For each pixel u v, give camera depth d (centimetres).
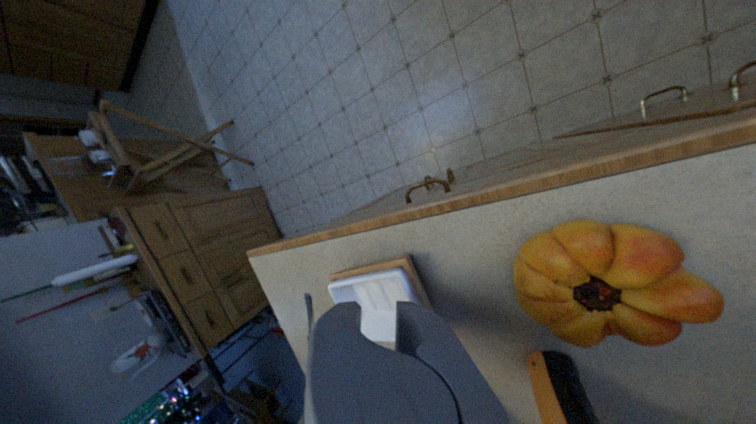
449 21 85.4
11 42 149.5
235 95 156.5
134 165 146.6
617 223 14.5
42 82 233.4
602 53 69.6
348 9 101.7
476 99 89.3
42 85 236.5
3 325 91.3
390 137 111.7
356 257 27.0
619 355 16.9
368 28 100.2
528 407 22.2
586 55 71.4
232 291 136.6
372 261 25.9
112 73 198.2
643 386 16.8
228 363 380.9
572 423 14.2
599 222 13.8
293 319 39.6
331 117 124.5
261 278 40.4
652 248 11.8
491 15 79.1
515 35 77.8
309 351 8.1
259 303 149.3
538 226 16.7
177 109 198.9
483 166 58.8
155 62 191.6
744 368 13.8
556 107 78.7
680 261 12.0
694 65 62.3
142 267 112.4
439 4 85.2
